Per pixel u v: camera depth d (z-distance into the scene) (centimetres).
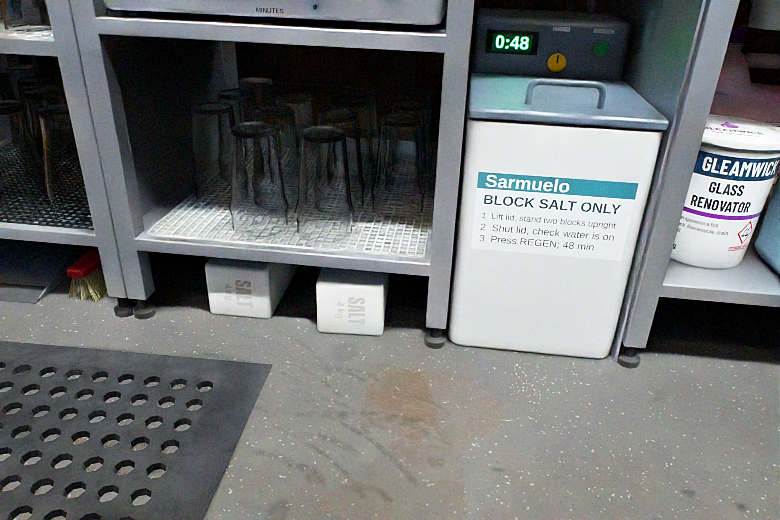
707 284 81.0
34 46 76.6
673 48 74.1
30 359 83.2
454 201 79.0
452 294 88.0
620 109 76.1
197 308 97.4
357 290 88.3
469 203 80.1
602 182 76.4
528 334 87.9
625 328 85.7
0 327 90.9
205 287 103.3
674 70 73.1
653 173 77.7
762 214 103.9
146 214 95.4
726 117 87.8
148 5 73.1
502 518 63.4
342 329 91.6
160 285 103.4
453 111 73.8
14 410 75.3
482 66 96.1
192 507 63.0
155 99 95.6
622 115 73.3
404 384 82.2
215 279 92.7
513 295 85.3
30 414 73.8
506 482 67.7
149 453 68.7
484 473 68.7
